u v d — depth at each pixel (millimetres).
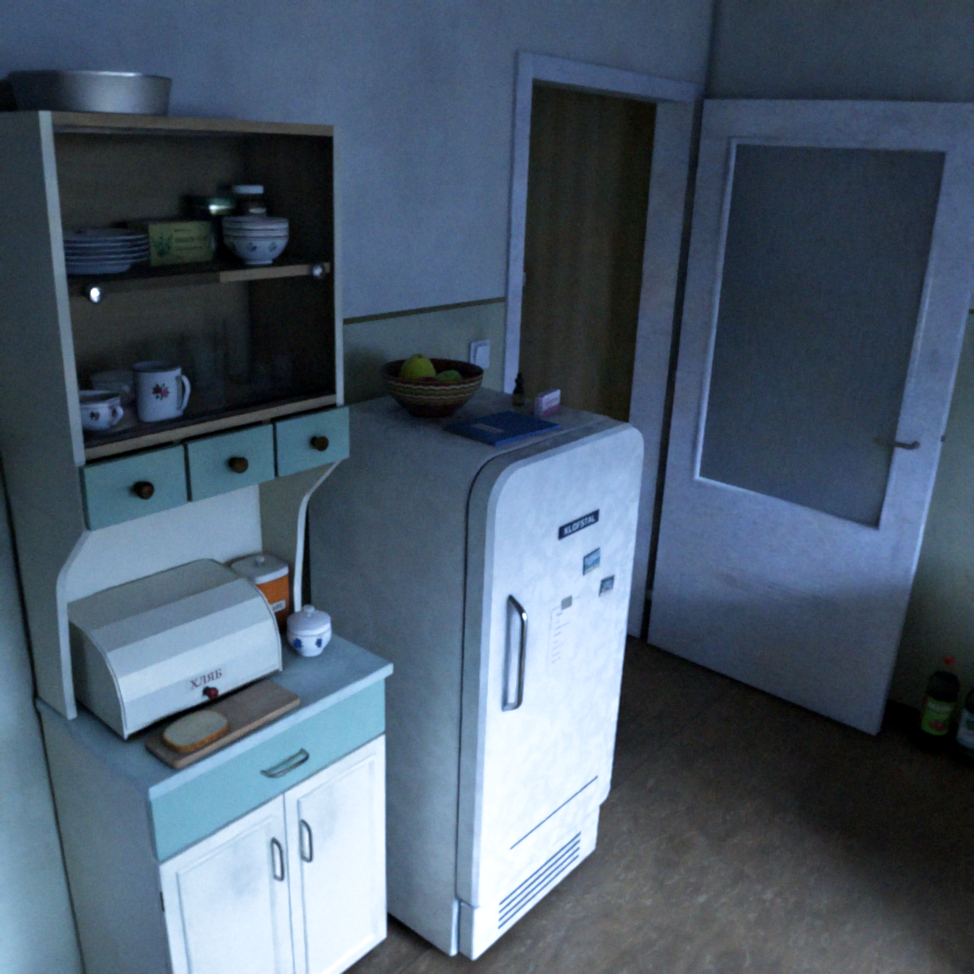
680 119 3123
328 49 1913
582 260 3636
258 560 1960
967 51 2621
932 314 2714
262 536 2060
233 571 1883
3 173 1333
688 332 3271
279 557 2037
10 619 1680
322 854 1909
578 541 1982
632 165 3399
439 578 1869
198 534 1928
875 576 3019
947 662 2994
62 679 1638
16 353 1442
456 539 1811
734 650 3449
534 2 2366
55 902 1901
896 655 3065
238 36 1746
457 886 2082
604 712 2289
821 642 3204
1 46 1426
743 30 3019
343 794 1915
